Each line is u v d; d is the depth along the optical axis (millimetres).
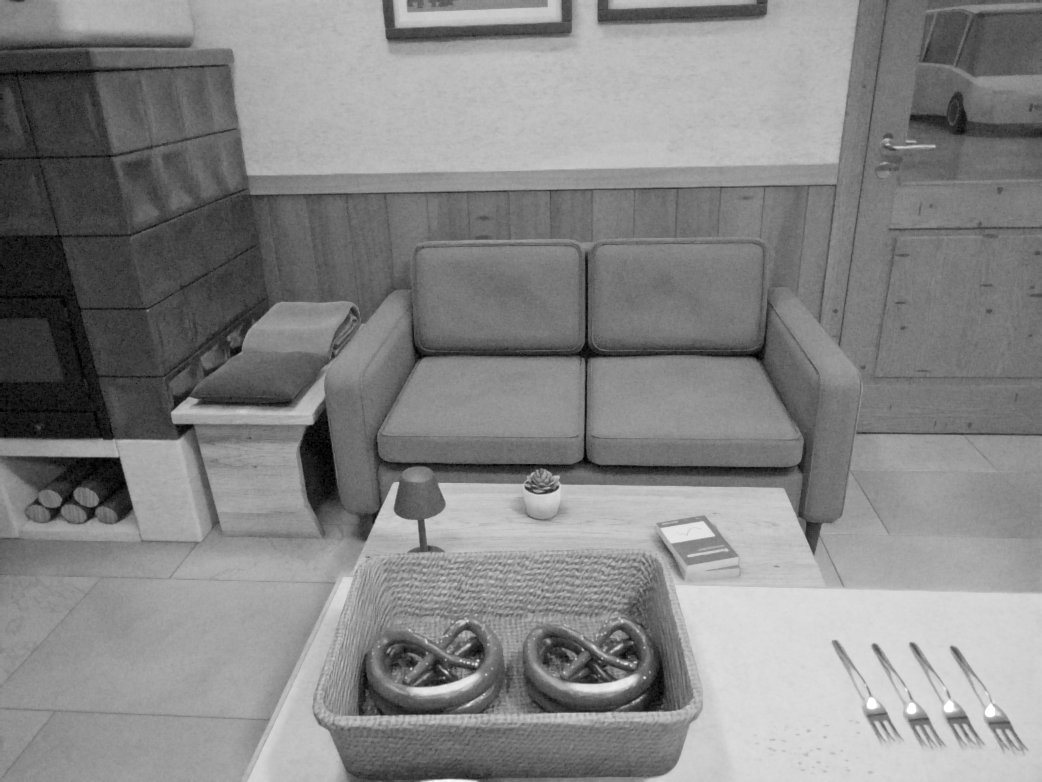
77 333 2177
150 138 2144
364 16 2537
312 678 872
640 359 2573
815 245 2712
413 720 696
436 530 1658
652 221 2724
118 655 1990
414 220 2791
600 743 713
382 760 728
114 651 2004
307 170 2750
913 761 748
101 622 2110
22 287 2135
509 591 934
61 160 1989
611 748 717
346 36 2565
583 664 821
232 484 2389
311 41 2580
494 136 2653
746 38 2473
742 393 2295
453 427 2170
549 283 2541
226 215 2592
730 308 2504
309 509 2422
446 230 2796
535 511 1671
